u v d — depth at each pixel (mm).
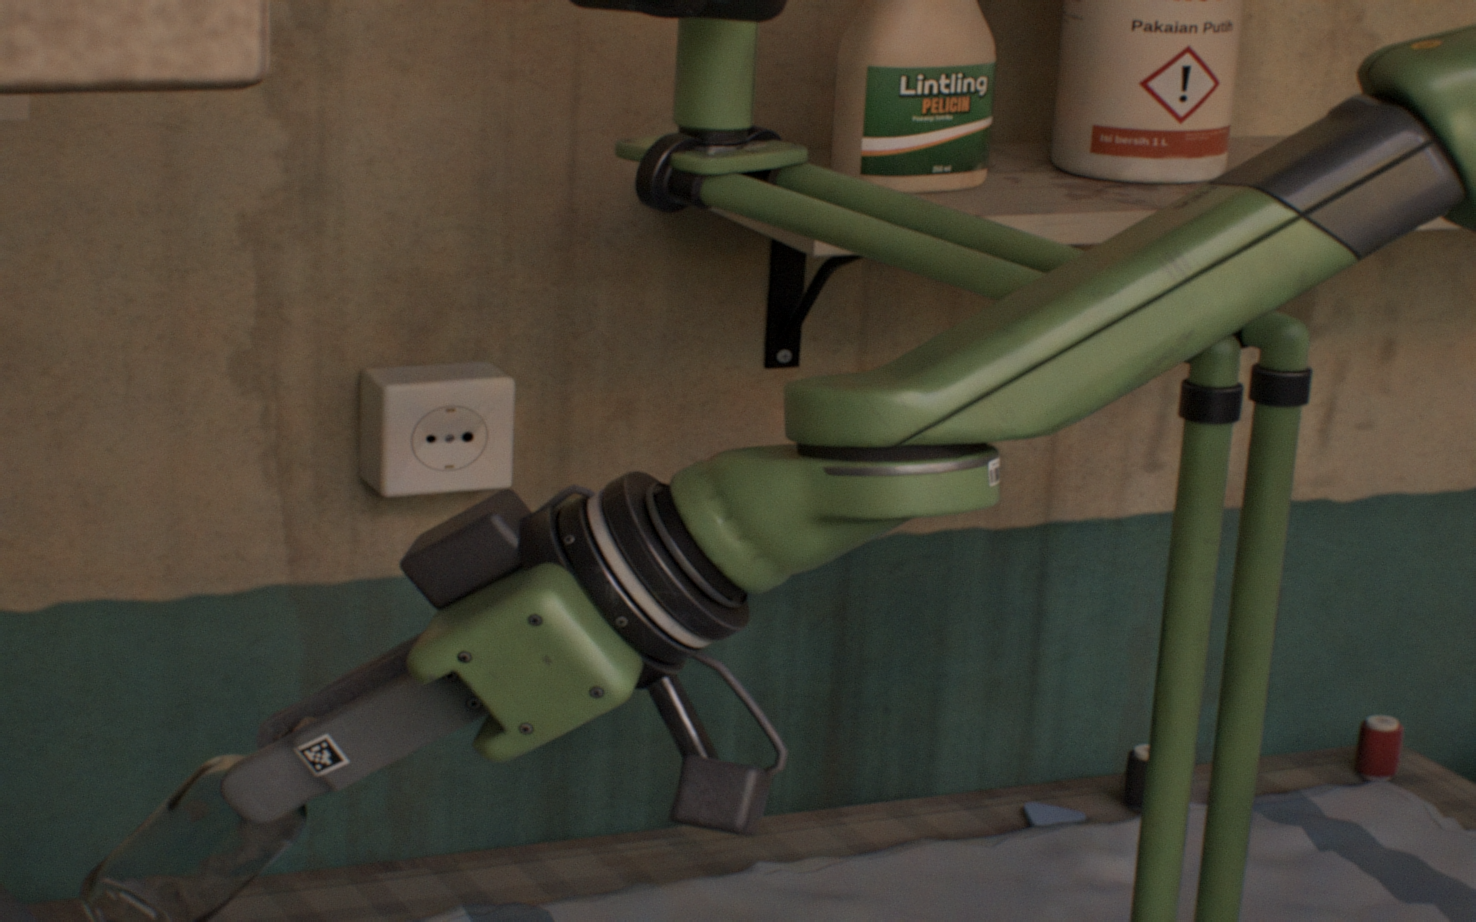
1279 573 1211
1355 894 1676
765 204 1250
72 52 223
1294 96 1777
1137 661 1866
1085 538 1821
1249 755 1233
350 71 1550
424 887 1651
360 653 1659
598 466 1679
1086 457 1802
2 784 1603
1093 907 1642
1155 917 1221
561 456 1668
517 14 1575
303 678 1651
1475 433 1911
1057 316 883
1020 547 1805
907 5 1508
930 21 1512
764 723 925
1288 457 1192
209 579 1611
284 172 1554
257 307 1572
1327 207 889
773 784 1792
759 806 931
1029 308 893
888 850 1702
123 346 1551
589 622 889
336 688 971
